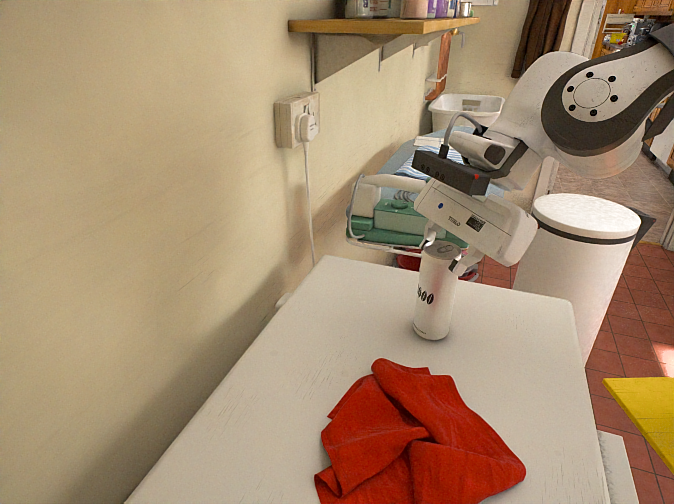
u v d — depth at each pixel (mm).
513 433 539
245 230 799
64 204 442
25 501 460
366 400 557
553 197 1646
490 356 660
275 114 826
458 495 447
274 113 825
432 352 667
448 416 533
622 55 445
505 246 543
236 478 485
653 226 3039
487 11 2504
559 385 609
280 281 991
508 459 498
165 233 594
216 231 710
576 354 665
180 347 673
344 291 813
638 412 757
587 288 1520
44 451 472
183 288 654
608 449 541
